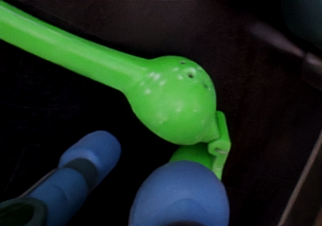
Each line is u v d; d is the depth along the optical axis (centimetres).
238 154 25.1
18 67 15.8
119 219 21.0
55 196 10.5
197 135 15.4
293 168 29.2
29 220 9.1
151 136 20.7
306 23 18.8
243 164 25.7
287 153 28.2
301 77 26.7
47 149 17.5
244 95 23.9
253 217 28.1
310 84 26.5
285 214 30.1
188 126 14.7
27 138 16.8
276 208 29.4
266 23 23.3
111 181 20.0
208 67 21.6
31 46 13.7
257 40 23.2
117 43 18.1
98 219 20.2
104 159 13.7
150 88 14.7
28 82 16.2
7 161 16.6
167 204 5.8
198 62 21.1
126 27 18.1
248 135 25.2
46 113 17.0
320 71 24.1
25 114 16.5
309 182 29.4
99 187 19.7
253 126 25.2
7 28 13.2
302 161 29.6
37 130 17.0
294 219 29.3
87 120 18.3
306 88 27.3
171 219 5.6
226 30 21.6
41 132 17.1
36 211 9.5
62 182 11.2
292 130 27.8
